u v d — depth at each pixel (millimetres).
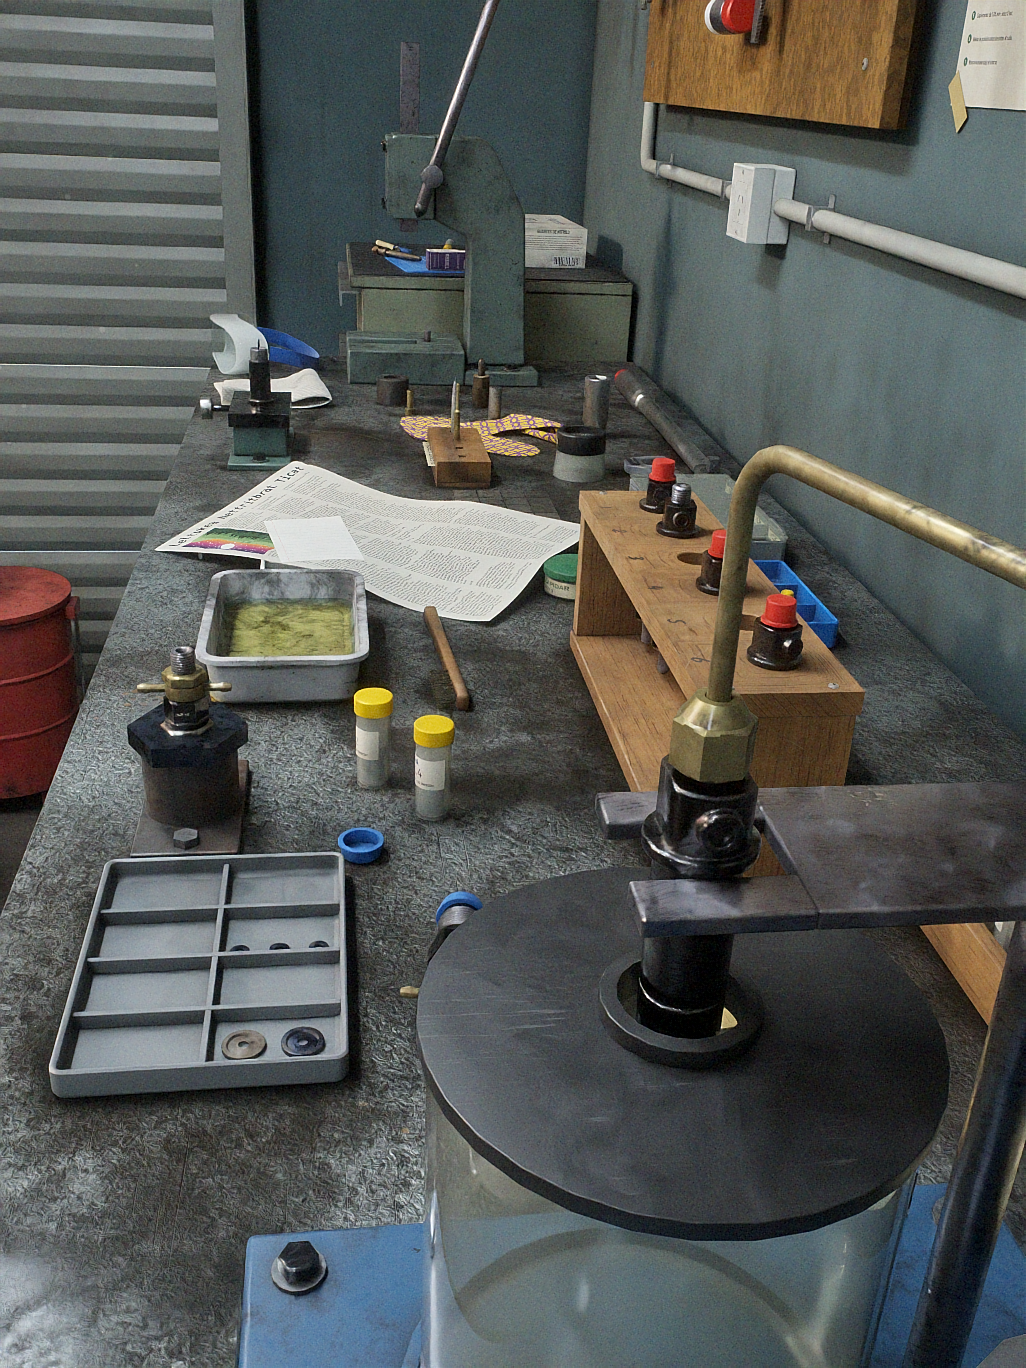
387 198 1806
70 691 2440
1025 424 945
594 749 887
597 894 408
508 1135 313
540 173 2529
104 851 745
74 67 2306
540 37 2425
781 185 1401
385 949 675
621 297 2115
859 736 925
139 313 2486
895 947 698
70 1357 455
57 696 2399
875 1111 327
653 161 1948
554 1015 354
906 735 930
